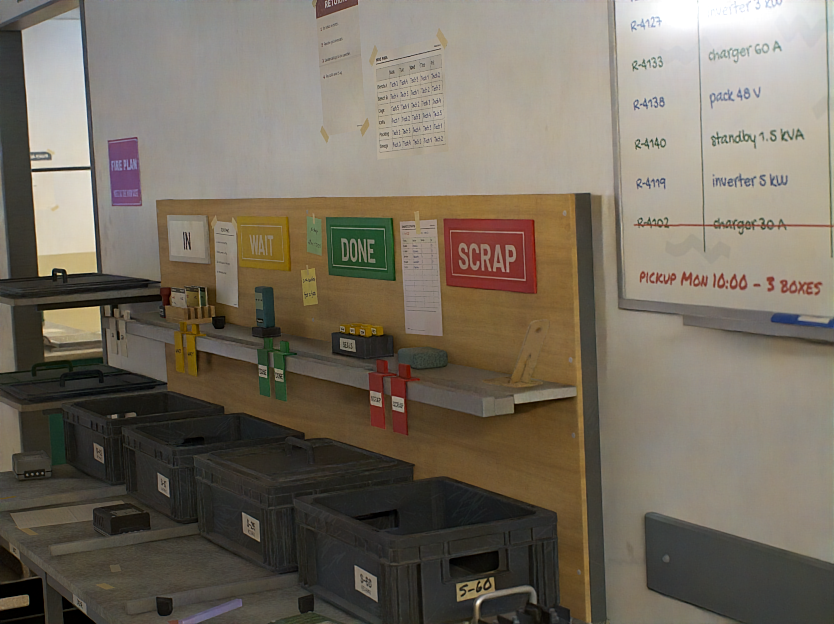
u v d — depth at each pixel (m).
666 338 2.369
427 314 2.904
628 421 2.476
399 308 3.008
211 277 3.919
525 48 2.652
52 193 8.161
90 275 4.738
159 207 4.233
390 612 2.446
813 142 2.033
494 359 2.702
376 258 3.063
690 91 2.250
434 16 2.924
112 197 4.822
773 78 2.091
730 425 2.250
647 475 2.443
